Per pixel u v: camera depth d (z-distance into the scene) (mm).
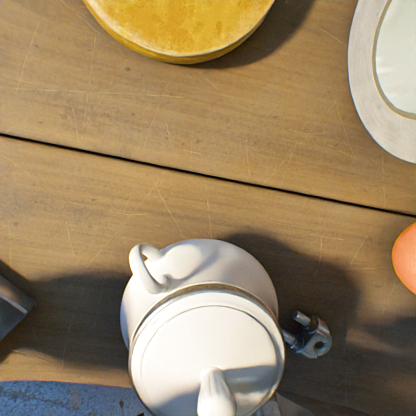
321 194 239
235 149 225
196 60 194
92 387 1154
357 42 207
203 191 230
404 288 263
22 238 224
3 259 226
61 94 207
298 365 270
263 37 211
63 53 202
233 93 217
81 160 217
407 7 185
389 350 275
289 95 221
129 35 180
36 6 196
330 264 252
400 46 194
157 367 152
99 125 213
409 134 180
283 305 256
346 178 238
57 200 221
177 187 227
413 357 278
